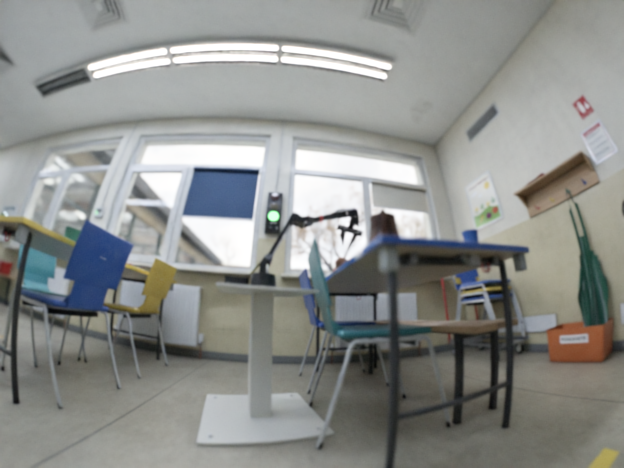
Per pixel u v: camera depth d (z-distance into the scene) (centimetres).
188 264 228.5
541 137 147.4
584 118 96.9
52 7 67.7
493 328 73.0
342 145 307.1
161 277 149.2
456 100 240.8
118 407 65.8
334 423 85.2
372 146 308.5
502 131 196.2
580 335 87.4
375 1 140.4
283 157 278.7
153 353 178.3
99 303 86.1
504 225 202.7
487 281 175.6
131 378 104.1
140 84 209.6
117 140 259.1
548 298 142.6
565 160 114.5
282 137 287.0
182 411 81.2
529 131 160.4
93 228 76.2
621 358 55.1
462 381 75.8
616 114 66.4
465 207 266.1
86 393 65.1
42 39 90.9
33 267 95.7
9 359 50.3
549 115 132.8
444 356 204.5
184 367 154.2
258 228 251.4
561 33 86.2
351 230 126.3
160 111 259.9
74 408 48.9
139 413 67.6
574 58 85.5
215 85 234.1
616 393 34.0
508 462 35.4
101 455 33.0
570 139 116.2
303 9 153.0
